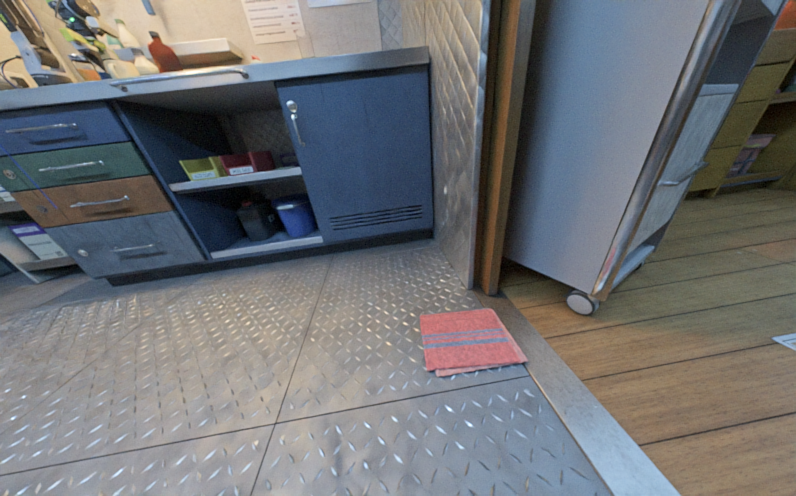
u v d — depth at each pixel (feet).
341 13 3.808
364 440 1.427
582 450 1.270
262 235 4.134
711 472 1.140
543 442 1.317
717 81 1.806
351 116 2.883
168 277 3.817
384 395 1.665
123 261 3.428
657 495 1.087
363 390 1.717
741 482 1.099
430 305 2.487
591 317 2.096
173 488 1.322
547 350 1.837
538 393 1.557
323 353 2.070
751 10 1.431
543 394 1.553
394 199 3.471
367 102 2.832
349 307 2.615
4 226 3.978
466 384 1.669
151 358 2.256
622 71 1.407
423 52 2.605
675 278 2.436
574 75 1.618
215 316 2.752
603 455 1.235
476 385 1.657
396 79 2.755
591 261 1.904
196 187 3.135
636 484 1.126
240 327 2.520
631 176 1.522
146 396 1.880
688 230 3.315
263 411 1.661
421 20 2.818
